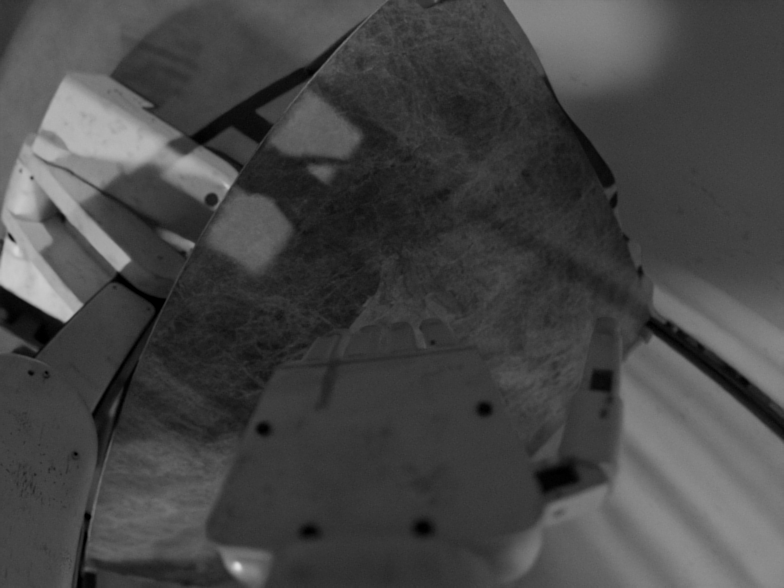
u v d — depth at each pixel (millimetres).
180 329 298
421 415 96
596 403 95
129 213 539
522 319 485
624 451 636
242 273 299
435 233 358
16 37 399
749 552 319
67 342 290
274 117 899
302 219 298
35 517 113
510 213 383
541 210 399
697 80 165
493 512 63
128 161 507
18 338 688
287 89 872
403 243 350
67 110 400
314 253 318
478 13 255
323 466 81
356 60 246
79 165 461
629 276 562
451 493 69
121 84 613
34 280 499
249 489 73
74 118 415
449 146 316
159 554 468
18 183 403
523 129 335
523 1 238
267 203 279
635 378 699
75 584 166
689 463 517
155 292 483
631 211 434
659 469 566
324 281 336
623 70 222
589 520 612
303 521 65
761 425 432
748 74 122
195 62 727
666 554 456
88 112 425
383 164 301
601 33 207
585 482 72
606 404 93
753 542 323
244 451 86
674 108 206
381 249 344
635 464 602
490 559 58
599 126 321
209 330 312
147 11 587
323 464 81
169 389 322
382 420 96
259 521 64
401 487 73
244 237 285
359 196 308
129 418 316
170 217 595
